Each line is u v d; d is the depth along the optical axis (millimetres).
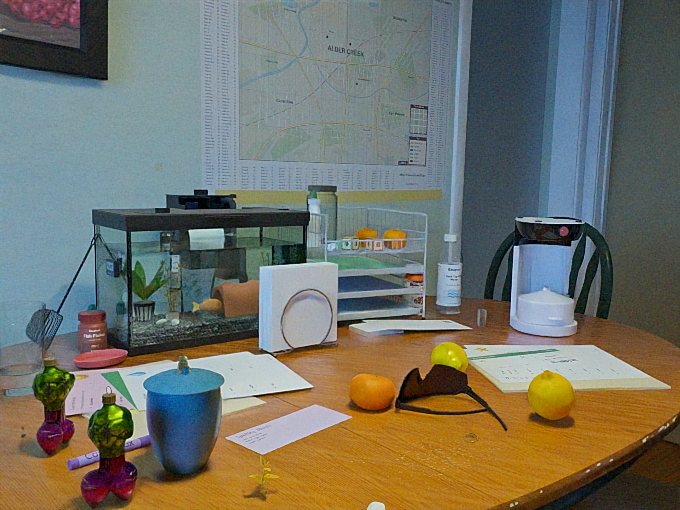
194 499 712
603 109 2842
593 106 2853
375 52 2029
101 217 1325
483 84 3291
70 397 1012
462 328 1528
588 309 2950
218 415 770
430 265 2312
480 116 3317
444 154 2296
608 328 1578
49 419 821
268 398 1034
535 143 3093
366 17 1989
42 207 1436
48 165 1435
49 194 1443
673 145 2715
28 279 1433
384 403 980
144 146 1573
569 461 829
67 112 1449
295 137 1862
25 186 1409
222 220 1332
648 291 2829
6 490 729
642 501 1378
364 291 1533
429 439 886
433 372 1039
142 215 1231
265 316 1269
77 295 1506
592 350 1347
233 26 1695
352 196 2029
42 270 1450
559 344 1414
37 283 1447
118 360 1195
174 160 1627
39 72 1404
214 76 1674
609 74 2842
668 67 2711
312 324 1314
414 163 2199
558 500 890
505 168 3226
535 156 3097
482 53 3284
